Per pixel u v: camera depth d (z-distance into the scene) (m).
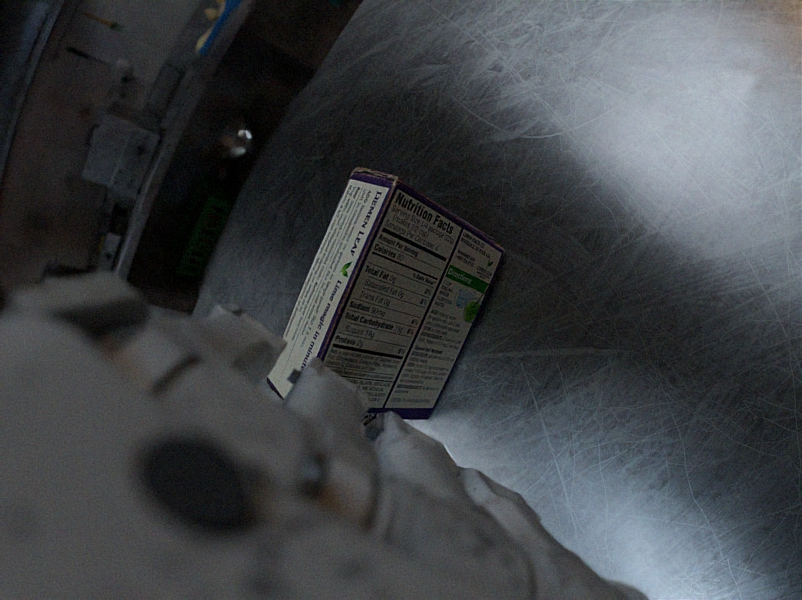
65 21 1.054
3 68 0.967
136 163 1.236
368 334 0.131
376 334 0.134
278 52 1.334
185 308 1.572
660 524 0.100
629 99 0.137
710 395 0.100
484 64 0.199
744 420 0.091
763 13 0.093
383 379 0.144
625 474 0.114
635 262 0.128
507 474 0.144
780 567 0.067
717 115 0.110
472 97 0.200
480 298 0.165
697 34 0.116
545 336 0.147
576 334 0.139
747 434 0.089
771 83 0.094
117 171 1.209
